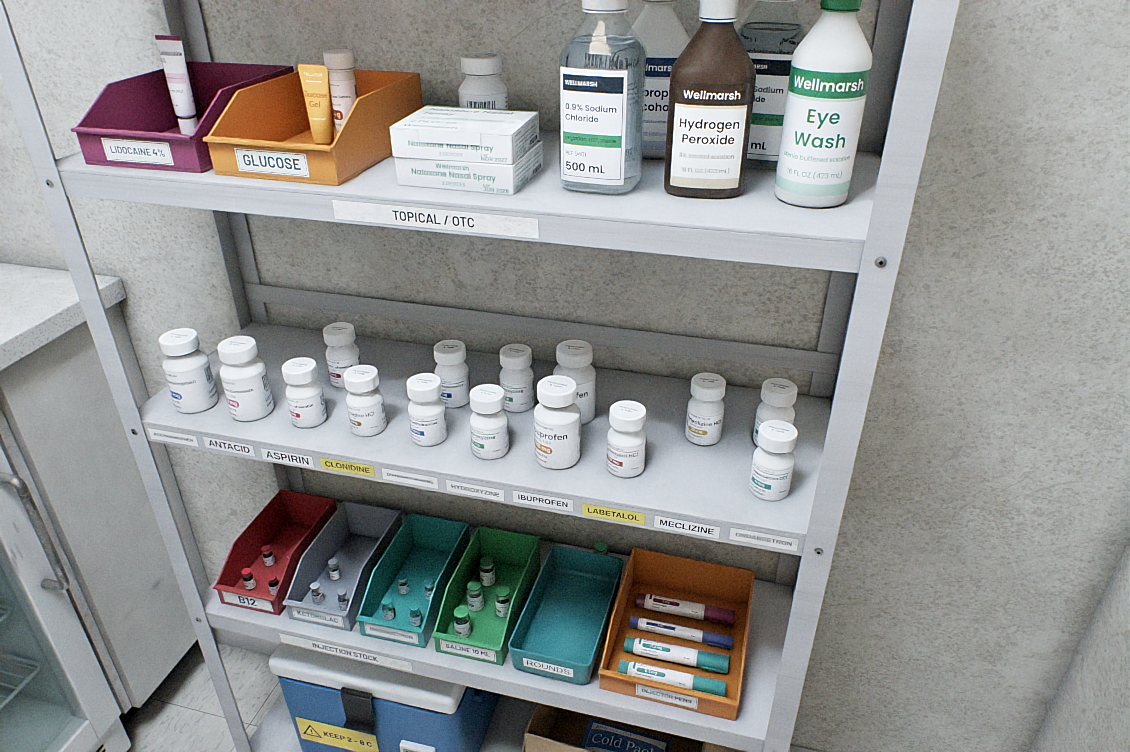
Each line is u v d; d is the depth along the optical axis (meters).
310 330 1.292
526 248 1.128
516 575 1.316
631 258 1.094
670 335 1.127
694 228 0.737
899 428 1.116
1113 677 1.099
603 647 1.195
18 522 1.248
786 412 0.980
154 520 1.540
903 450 1.131
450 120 0.826
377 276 1.218
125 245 1.318
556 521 1.374
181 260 1.303
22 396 1.225
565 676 1.132
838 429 0.798
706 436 1.007
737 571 1.231
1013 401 1.053
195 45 1.098
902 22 0.866
